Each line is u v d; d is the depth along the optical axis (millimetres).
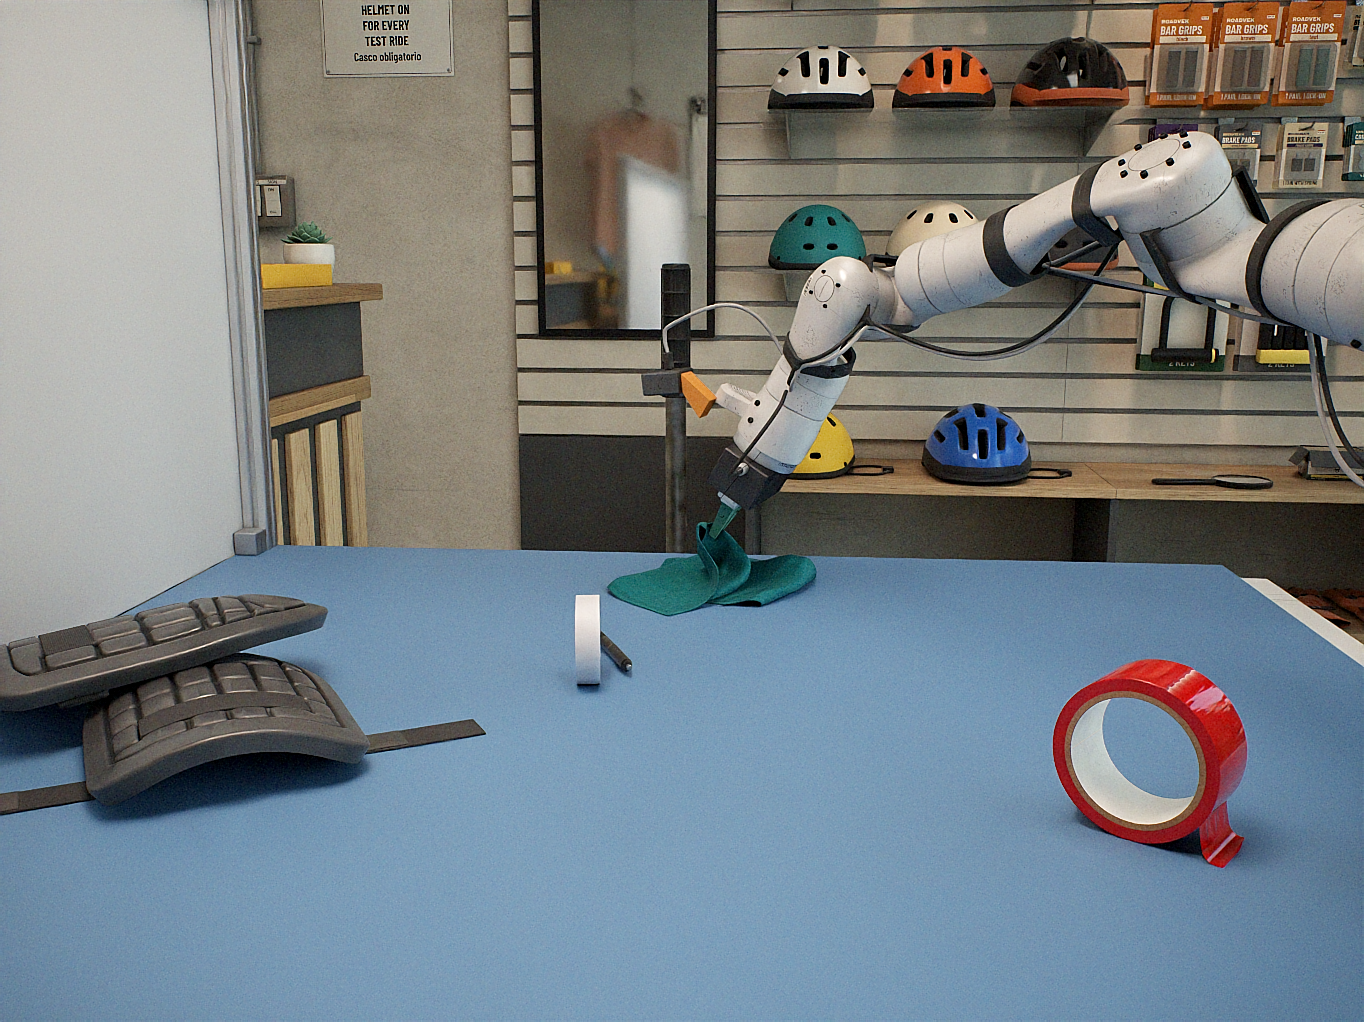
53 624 1125
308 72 2860
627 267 2832
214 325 1425
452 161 2864
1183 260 995
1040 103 2441
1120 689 747
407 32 2817
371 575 1391
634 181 2794
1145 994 599
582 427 2930
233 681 893
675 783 839
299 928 657
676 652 1119
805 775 853
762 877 712
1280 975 615
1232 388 2757
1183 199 965
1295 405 2750
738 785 836
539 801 811
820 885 703
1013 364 2797
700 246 2806
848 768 865
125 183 1232
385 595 1308
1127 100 2457
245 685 887
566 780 844
